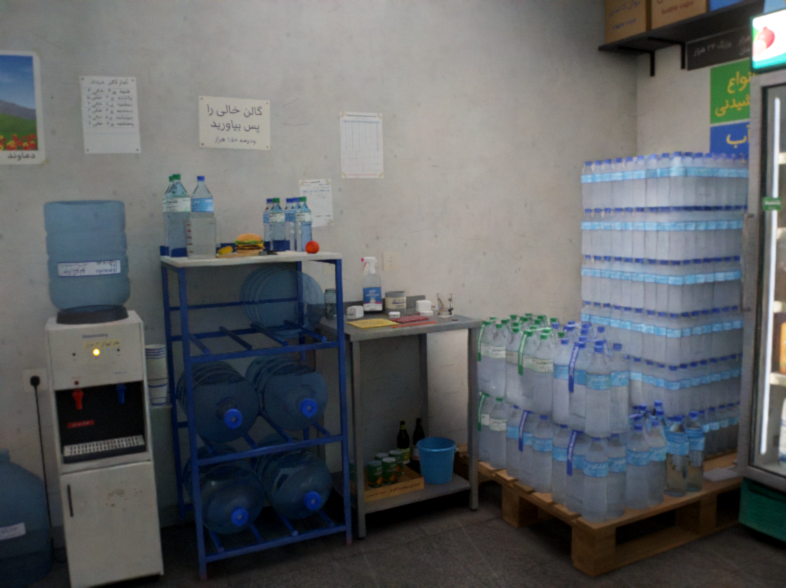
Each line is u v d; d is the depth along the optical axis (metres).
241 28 2.731
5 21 2.349
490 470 2.854
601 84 3.606
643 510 2.406
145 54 2.576
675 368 2.765
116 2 2.509
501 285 3.435
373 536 2.670
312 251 2.463
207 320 2.788
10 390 2.478
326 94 2.922
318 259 2.432
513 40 3.326
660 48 3.528
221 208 2.769
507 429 2.752
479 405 2.935
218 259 2.305
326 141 2.943
